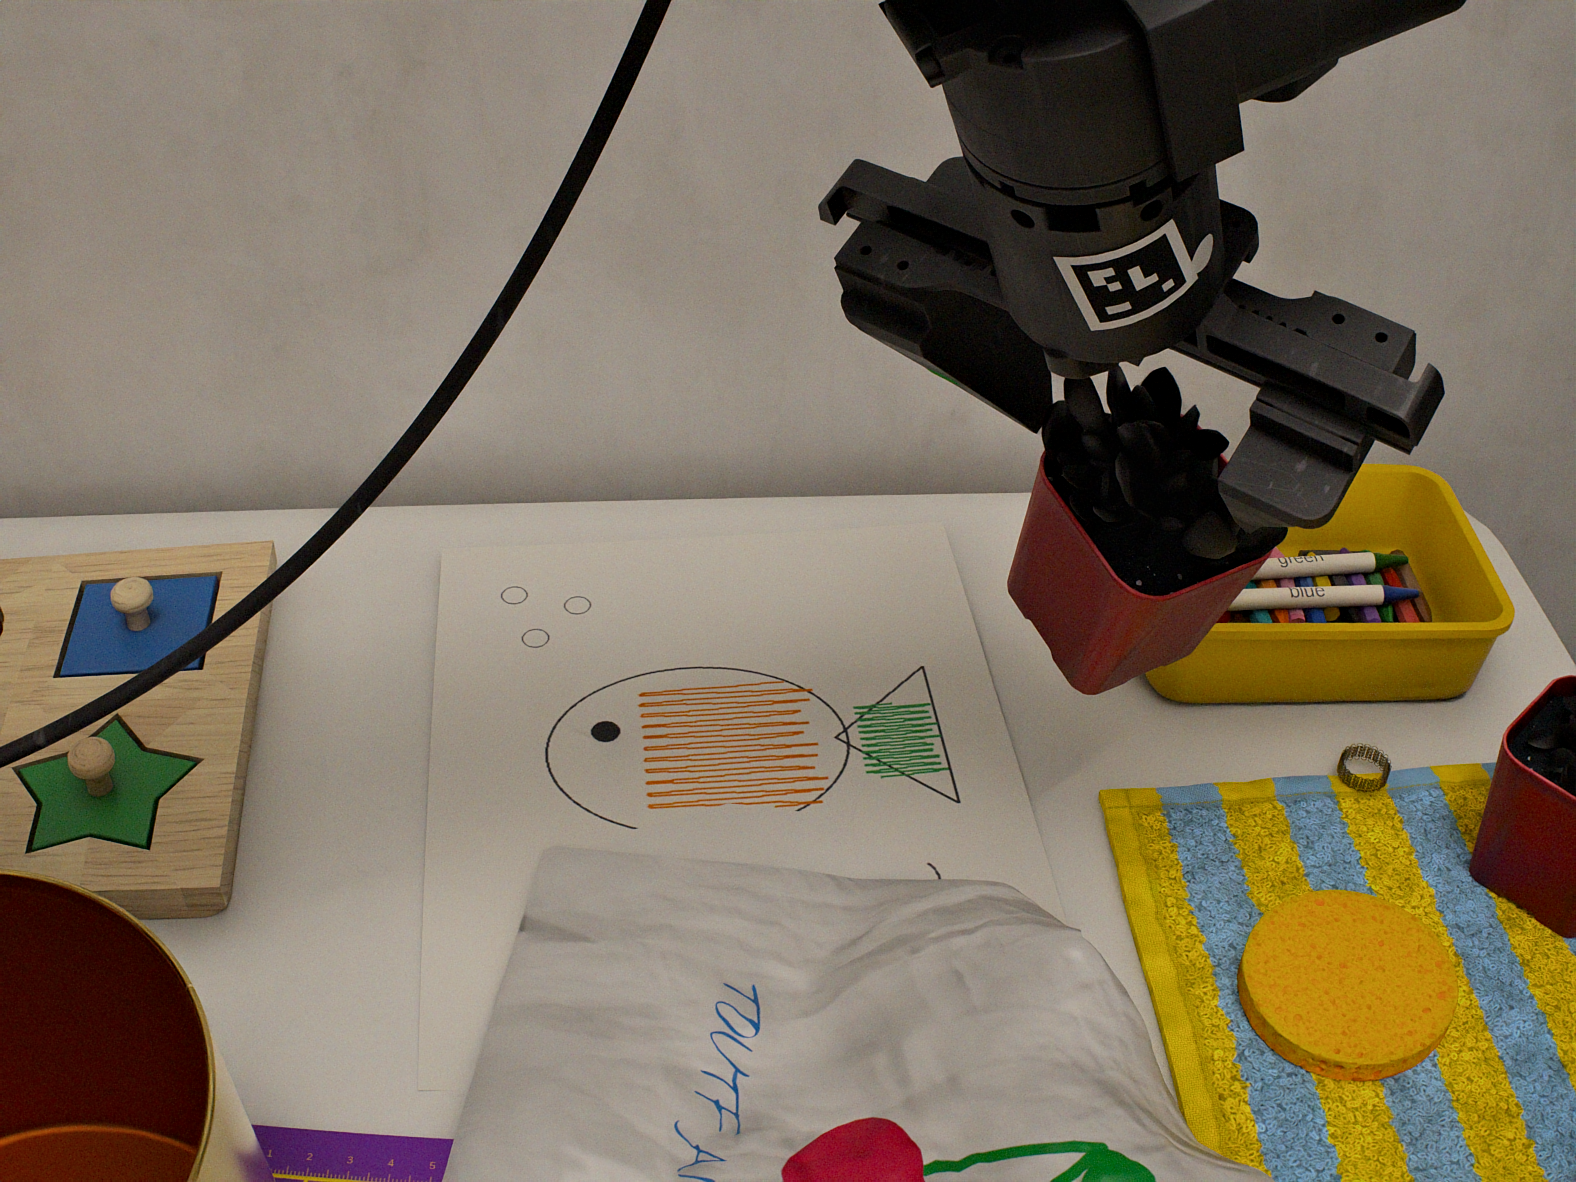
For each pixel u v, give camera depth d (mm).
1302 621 669
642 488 779
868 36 657
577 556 722
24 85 638
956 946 511
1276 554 703
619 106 373
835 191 454
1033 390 500
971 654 675
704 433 764
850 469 780
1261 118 685
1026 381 496
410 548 730
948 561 722
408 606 697
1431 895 566
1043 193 352
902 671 668
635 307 724
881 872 584
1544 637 691
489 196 688
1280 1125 489
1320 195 708
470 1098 494
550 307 721
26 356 714
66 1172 461
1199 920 559
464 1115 489
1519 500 814
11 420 733
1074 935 489
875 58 663
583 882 569
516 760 624
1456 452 794
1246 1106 496
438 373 736
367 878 575
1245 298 411
